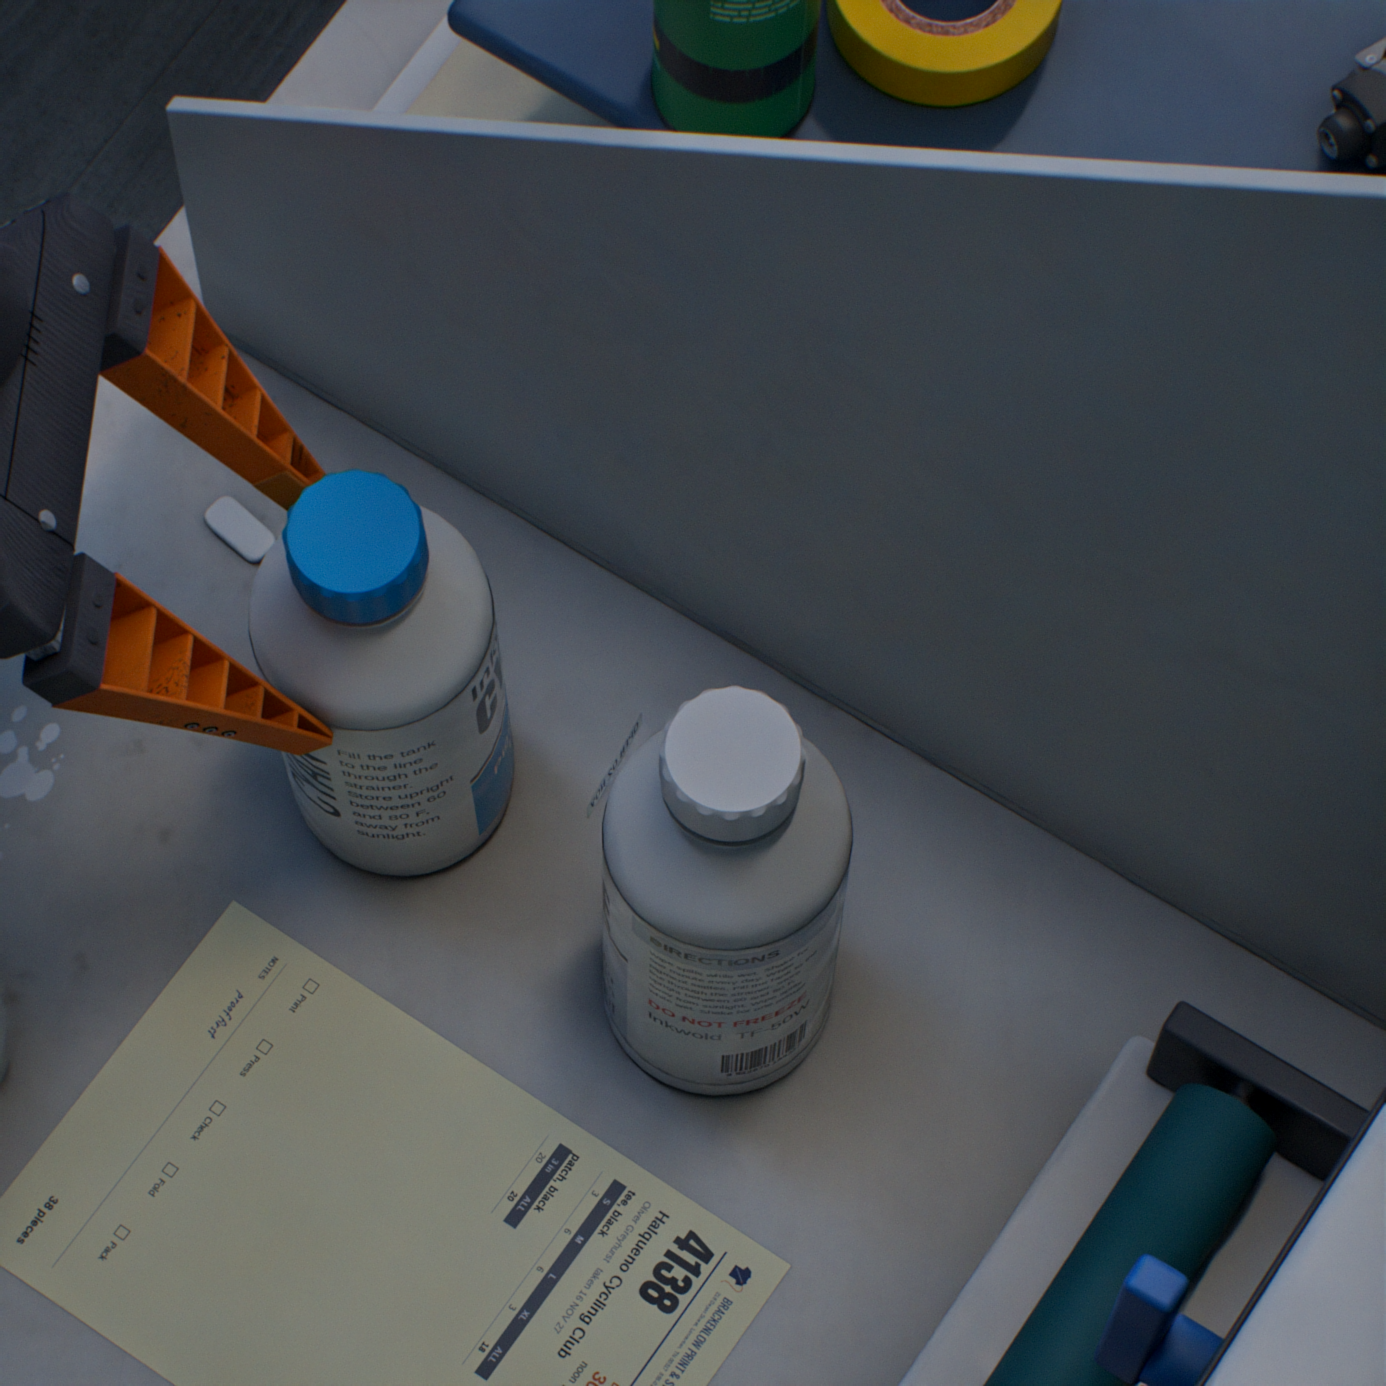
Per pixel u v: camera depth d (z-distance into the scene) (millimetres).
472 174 1146
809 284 1083
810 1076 1260
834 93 1261
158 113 2431
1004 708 1230
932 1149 1251
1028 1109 1255
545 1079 1260
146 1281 1238
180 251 1364
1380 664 1072
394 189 1183
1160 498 1067
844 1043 1263
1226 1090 1195
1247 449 1021
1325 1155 1192
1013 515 1123
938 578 1183
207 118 1219
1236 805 1192
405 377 1289
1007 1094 1257
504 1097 1258
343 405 1338
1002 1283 1200
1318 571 1051
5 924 1279
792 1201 1245
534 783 1295
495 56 1277
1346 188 907
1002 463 1102
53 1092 1260
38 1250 1241
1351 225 915
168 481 1334
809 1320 1232
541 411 1250
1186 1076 1204
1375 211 905
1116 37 1267
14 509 1063
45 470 1077
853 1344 1229
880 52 1243
